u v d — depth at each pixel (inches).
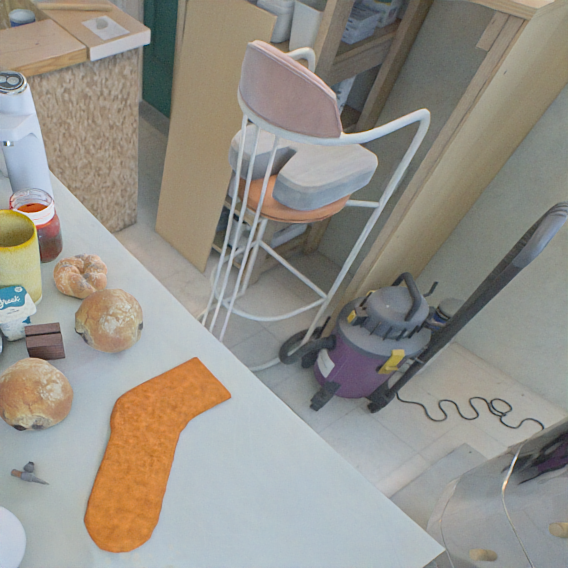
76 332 23.63
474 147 55.05
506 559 41.85
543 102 57.16
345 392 68.99
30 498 19.04
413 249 68.76
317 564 17.79
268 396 22.17
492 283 50.98
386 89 70.24
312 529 18.54
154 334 24.31
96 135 79.13
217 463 20.11
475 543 45.21
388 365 60.66
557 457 38.87
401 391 75.41
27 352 23.43
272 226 78.14
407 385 76.08
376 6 64.76
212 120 73.74
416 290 56.16
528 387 75.96
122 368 23.00
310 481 19.71
